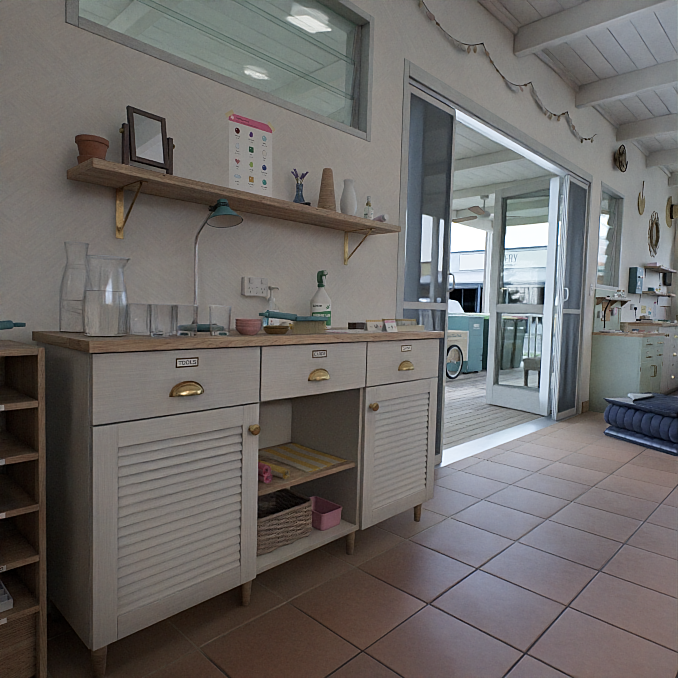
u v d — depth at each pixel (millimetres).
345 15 2401
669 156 5940
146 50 1677
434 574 1861
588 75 4170
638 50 3757
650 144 5802
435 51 2859
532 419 4625
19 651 1254
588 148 4689
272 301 2053
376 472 2018
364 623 1560
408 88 2696
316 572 1853
